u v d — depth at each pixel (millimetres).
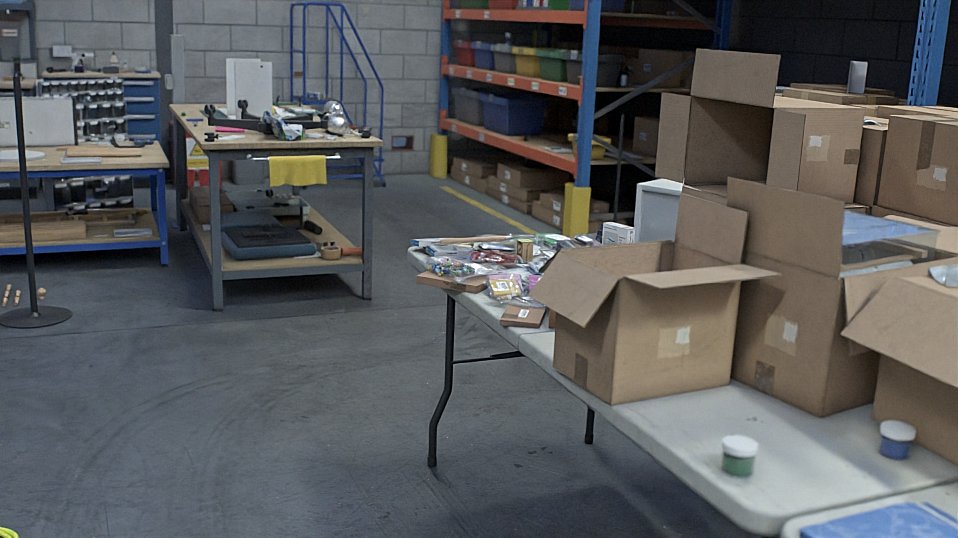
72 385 3718
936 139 2704
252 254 4839
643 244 2076
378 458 3221
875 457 1665
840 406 1853
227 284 5189
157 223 5858
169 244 6014
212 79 8161
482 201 7849
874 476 1592
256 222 5382
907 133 2803
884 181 2900
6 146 5643
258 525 2763
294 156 4590
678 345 1891
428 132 9027
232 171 8222
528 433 3467
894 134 2850
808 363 1840
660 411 1836
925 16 3638
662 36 7611
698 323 1901
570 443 3397
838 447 1702
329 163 8738
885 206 2902
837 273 1760
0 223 5543
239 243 4875
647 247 2082
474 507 2922
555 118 8258
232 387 3774
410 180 8716
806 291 1827
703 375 1942
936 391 1677
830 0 5845
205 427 3400
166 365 3974
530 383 3948
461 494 3000
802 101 3062
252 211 5712
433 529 2785
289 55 8357
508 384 3927
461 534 2764
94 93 6296
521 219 7200
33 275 4445
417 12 8695
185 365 3984
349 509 2878
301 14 8307
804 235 1809
